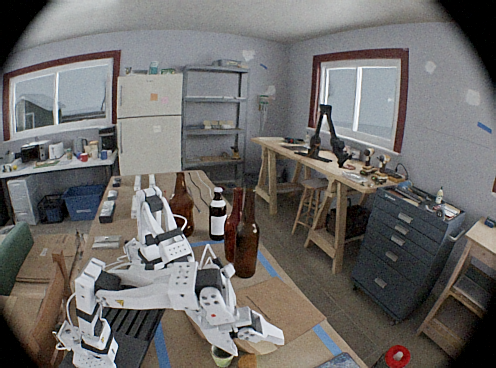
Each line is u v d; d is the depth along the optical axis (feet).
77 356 0.966
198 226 3.155
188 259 1.488
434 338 3.380
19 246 3.505
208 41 9.745
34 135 7.845
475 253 2.818
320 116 6.771
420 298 4.066
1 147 7.164
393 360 2.785
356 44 7.164
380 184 5.451
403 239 4.142
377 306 5.074
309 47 9.760
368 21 5.841
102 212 3.049
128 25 7.437
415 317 4.441
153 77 7.266
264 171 10.546
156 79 7.333
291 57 11.252
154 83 7.360
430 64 4.639
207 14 7.215
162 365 1.256
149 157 8.228
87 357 0.990
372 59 6.859
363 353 3.777
